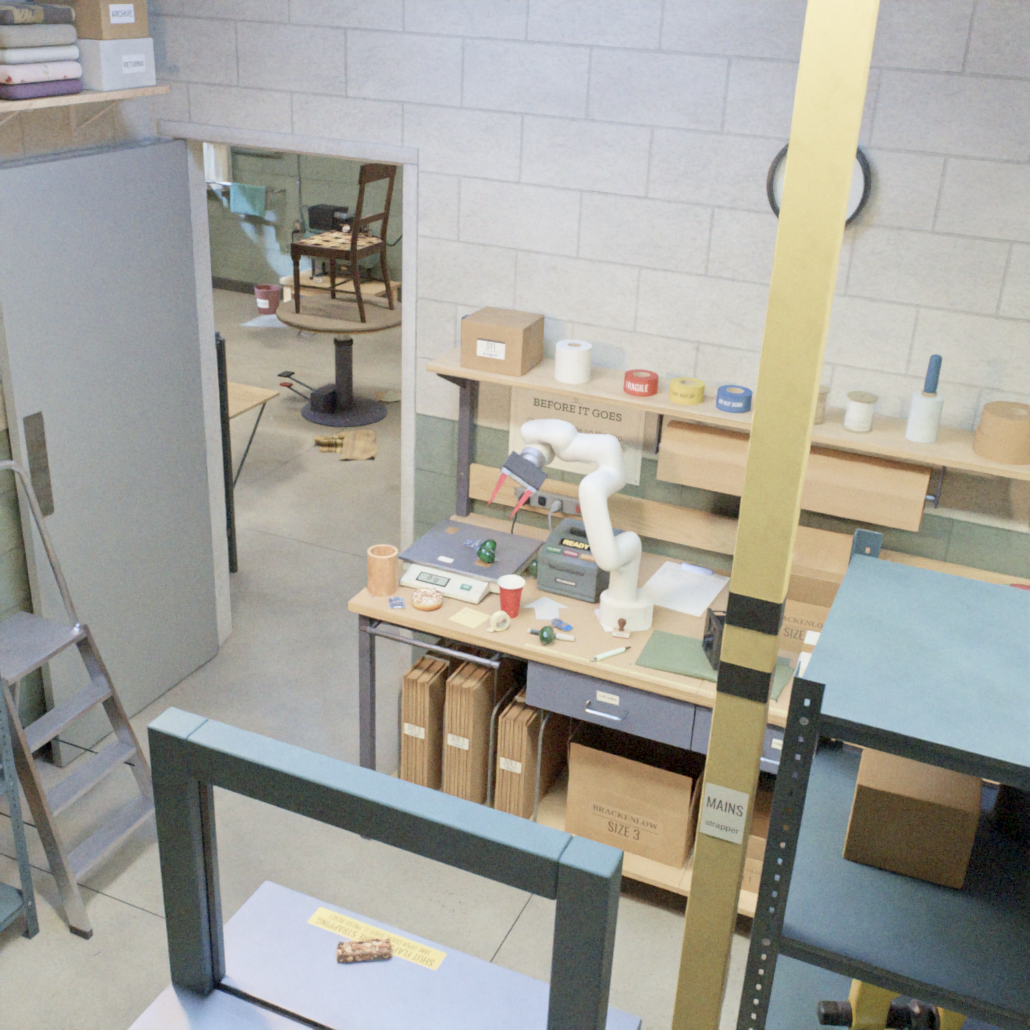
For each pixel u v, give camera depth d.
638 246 3.619
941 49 3.106
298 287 7.194
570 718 4.028
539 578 3.660
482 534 3.890
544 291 3.795
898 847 1.652
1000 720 1.413
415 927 3.616
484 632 3.442
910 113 3.189
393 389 8.016
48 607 3.991
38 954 3.454
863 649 1.548
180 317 4.293
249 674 4.836
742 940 3.627
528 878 1.879
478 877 3.825
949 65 3.112
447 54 3.642
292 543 5.922
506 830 1.898
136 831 3.951
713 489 3.522
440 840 1.925
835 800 1.810
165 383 4.293
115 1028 3.231
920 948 1.541
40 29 3.298
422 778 3.838
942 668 1.514
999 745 1.366
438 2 3.595
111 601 4.275
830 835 1.736
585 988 1.915
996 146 3.136
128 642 4.409
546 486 3.990
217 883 2.281
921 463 3.513
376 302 7.576
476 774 3.764
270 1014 2.298
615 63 3.451
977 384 3.370
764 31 3.261
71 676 4.165
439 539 3.842
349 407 7.590
